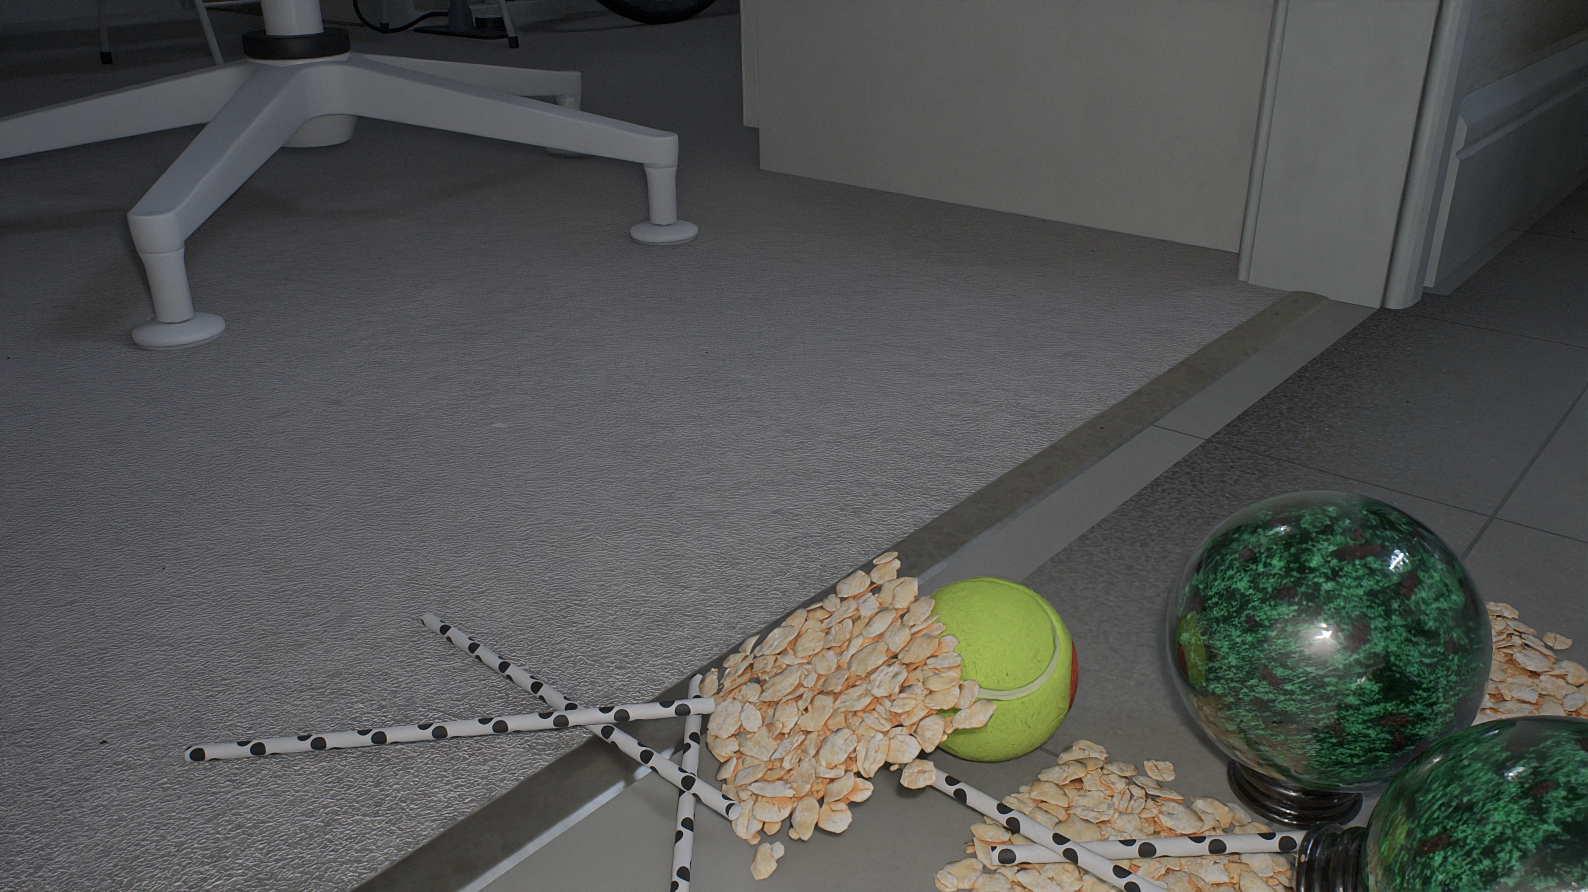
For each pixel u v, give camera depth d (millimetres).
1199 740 471
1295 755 386
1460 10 841
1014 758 462
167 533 630
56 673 519
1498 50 994
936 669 421
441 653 529
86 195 1321
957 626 438
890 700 423
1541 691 486
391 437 736
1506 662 507
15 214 1246
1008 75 1156
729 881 407
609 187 1322
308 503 659
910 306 949
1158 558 595
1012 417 753
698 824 432
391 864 415
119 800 447
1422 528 395
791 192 1291
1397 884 318
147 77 2111
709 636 539
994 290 983
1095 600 562
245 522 640
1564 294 955
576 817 435
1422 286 941
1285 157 938
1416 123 877
